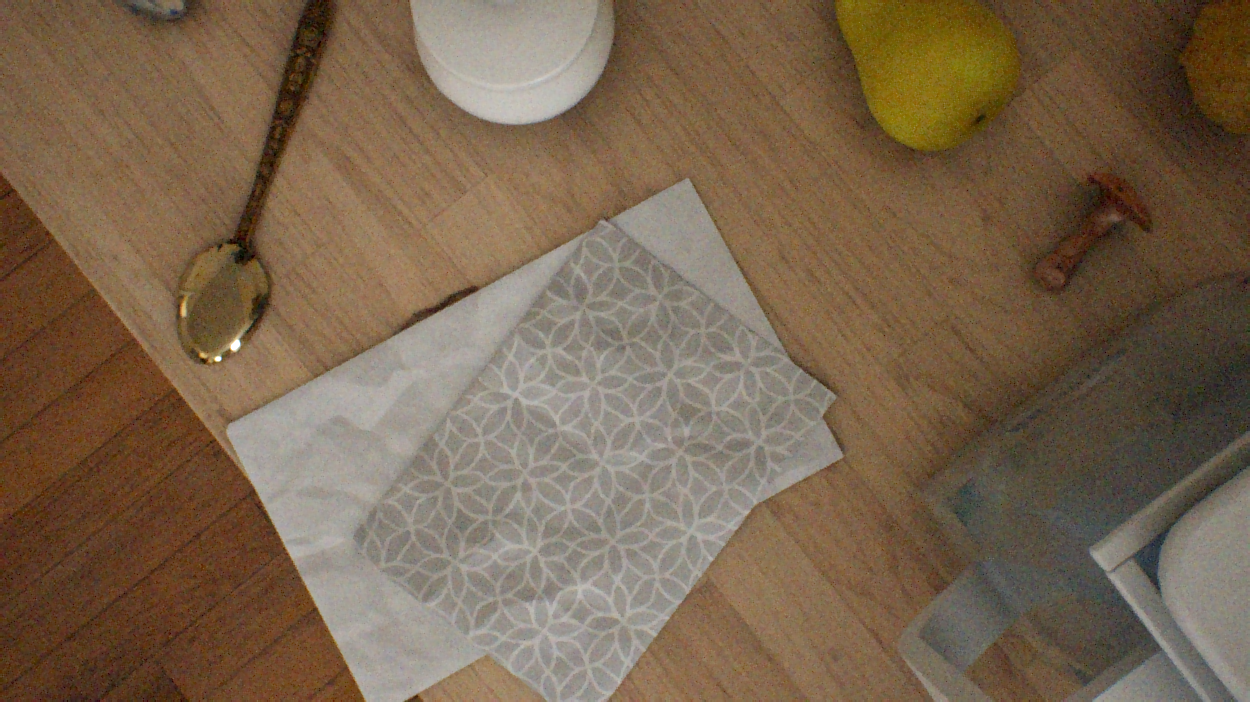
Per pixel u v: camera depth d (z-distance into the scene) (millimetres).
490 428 491
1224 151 502
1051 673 488
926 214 500
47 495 1353
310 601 1345
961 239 500
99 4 506
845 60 505
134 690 1338
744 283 497
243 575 1347
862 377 496
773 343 495
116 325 1365
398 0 507
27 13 506
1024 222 500
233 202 501
